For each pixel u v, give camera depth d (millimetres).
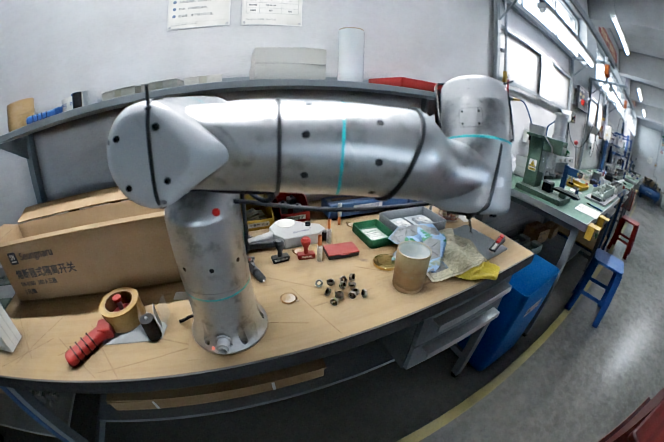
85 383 291
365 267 697
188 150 225
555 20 896
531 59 1305
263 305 555
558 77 1516
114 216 590
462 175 273
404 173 254
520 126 1501
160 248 547
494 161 273
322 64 703
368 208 401
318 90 936
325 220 948
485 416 855
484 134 273
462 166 272
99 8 471
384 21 895
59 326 381
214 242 356
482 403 921
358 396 1033
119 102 492
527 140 1542
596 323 1155
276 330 493
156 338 422
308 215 934
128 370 348
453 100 295
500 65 1218
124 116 204
